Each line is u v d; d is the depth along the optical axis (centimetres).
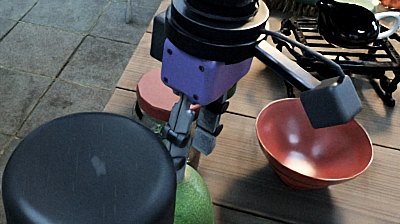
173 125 33.9
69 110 175.8
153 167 17.7
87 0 242.5
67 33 217.1
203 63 29.1
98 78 191.7
